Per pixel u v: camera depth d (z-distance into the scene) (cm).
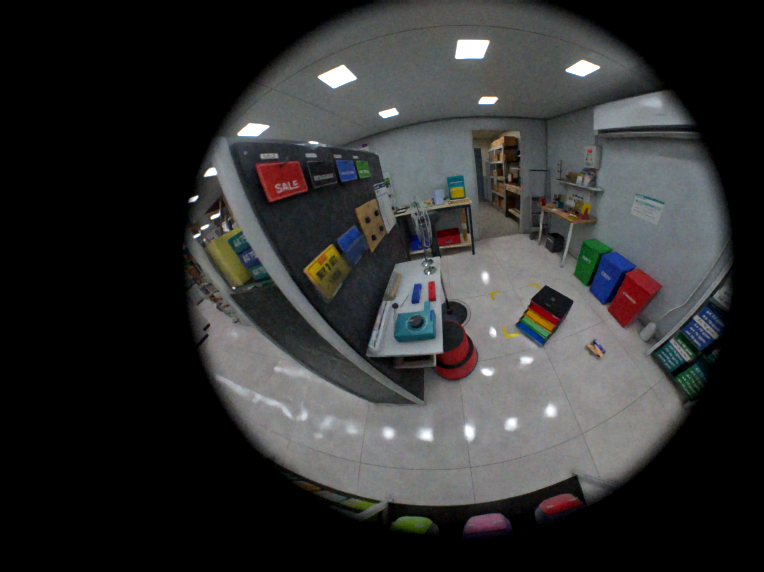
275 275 23.1
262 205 18.6
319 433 65.7
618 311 120.1
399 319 56.8
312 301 32.5
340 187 47.6
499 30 36.9
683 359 47.8
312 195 33.8
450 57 59.7
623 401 63.9
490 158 469.2
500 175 430.6
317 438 62.0
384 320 59.5
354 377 57.6
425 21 29.9
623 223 126.5
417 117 168.6
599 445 48.1
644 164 82.8
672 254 75.3
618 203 127.2
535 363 113.0
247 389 74.3
